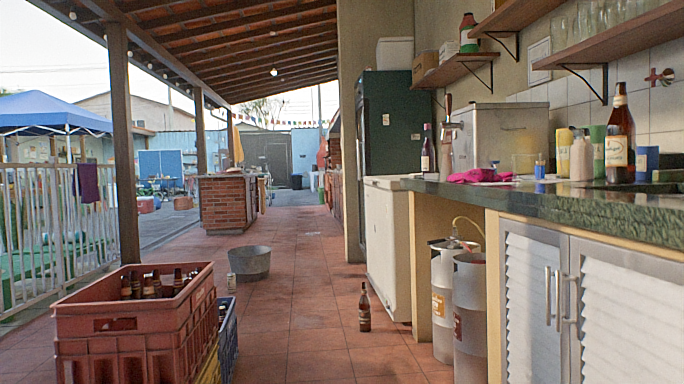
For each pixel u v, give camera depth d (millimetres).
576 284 947
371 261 3338
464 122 1972
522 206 1079
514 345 1268
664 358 723
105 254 4197
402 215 2534
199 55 6405
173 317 1237
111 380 1315
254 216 7619
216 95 8796
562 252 994
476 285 1762
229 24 5384
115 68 4115
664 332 725
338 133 8166
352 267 4181
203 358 1493
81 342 1220
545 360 1103
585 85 1765
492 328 1391
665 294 721
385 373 2041
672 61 1350
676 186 1188
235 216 6526
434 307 2162
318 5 5467
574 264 951
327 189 9424
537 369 1138
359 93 3731
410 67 3733
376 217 3025
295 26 5981
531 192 1035
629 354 804
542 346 1113
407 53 3720
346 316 2830
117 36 4101
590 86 1639
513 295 1253
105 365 1311
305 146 18778
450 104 1981
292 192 17026
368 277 3534
